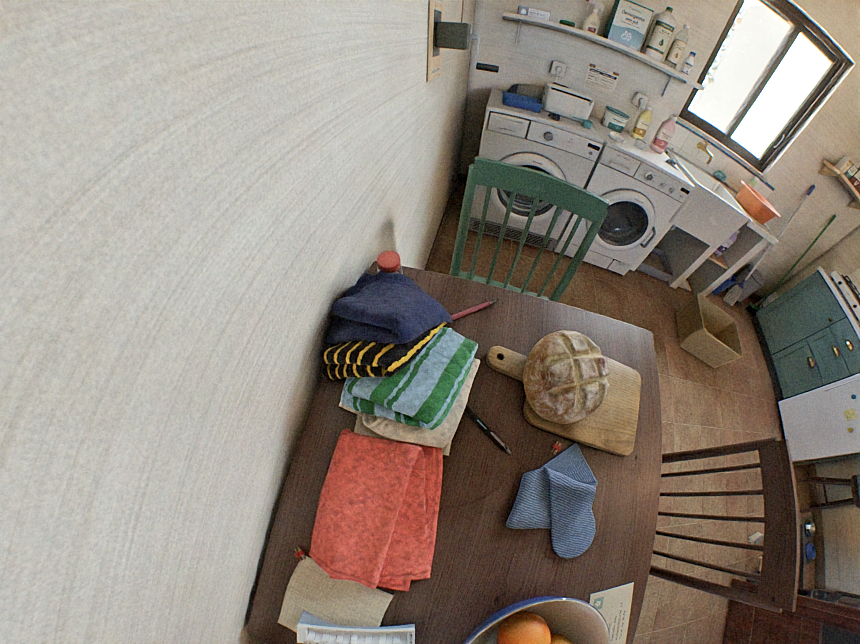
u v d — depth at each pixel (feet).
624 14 1.692
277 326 0.997
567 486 1.069
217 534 0.643
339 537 0.933
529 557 0.959
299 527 1.022
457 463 1.233
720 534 2.160
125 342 0.353
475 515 1.095
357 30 0.719
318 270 1.230
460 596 0.866
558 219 4.531
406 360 1.192
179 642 0.307
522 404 1.384
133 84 0.192
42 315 0.167
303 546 0.971
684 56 1.906
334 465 1.126
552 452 1.244
